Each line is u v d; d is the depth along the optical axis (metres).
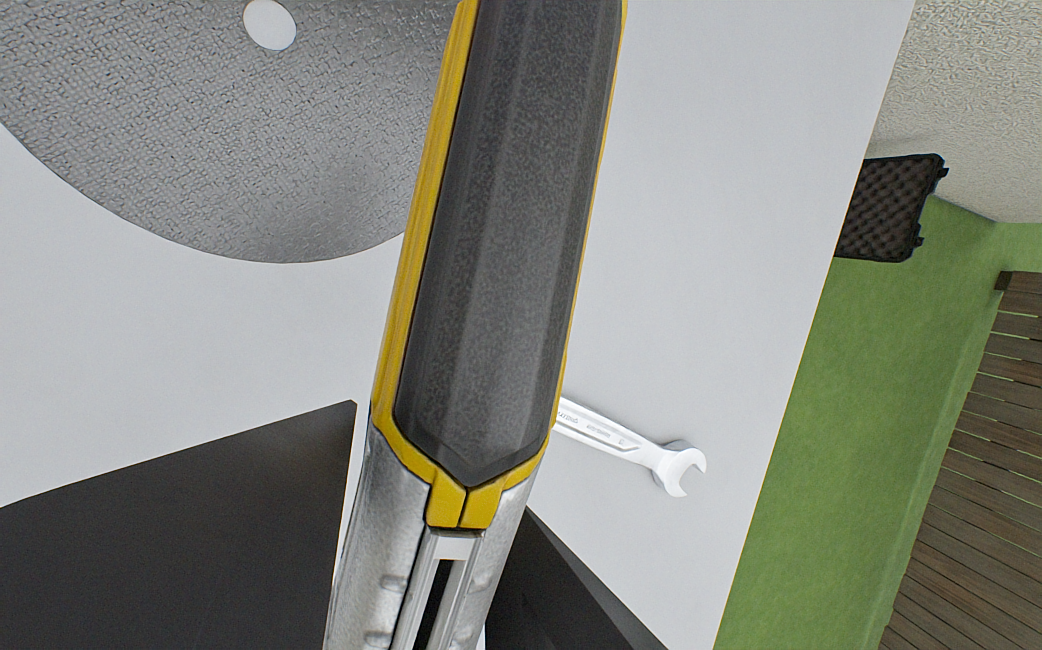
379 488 0.057
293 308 0.249
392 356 0.058
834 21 0.360
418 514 0.055
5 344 0.207
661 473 0.372
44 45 0.191
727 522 0.442
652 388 0.366
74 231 0.207
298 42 0.223
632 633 0.064
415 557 0.057
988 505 2.213
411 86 0.247
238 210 0.228
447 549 0.056
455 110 0.059
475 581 0.060
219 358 0.240
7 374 0.209
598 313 0.330
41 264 0.206
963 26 0.873
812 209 0.396
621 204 0.318
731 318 0.385
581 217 0.060
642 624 0.070
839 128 0.388
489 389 0.053
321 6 0.224
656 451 0.366
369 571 0.058
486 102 0.056
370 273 0.261
